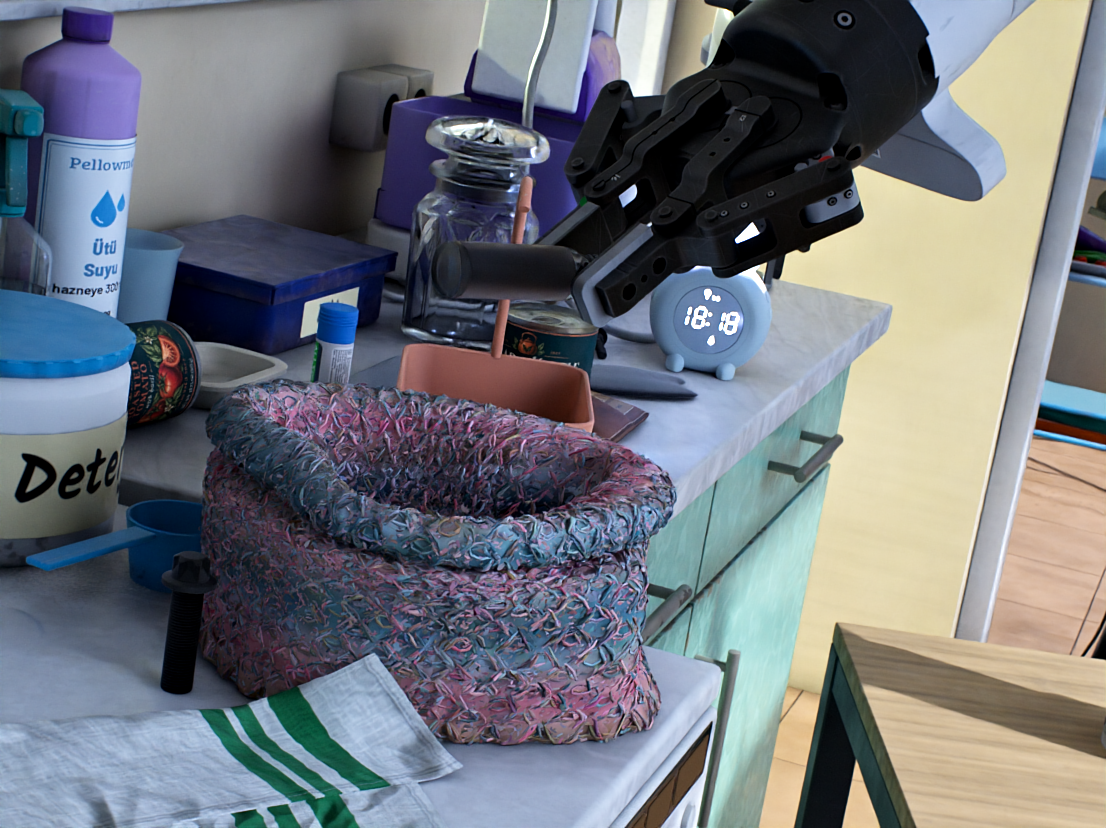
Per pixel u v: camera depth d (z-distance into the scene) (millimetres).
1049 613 4275
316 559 1132
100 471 1311
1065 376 5987
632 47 3463
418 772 1110
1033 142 3418
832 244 3547
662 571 1775
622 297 854
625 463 1241
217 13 1912
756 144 878
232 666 1182
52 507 1287
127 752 1071
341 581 1126
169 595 1289
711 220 850
